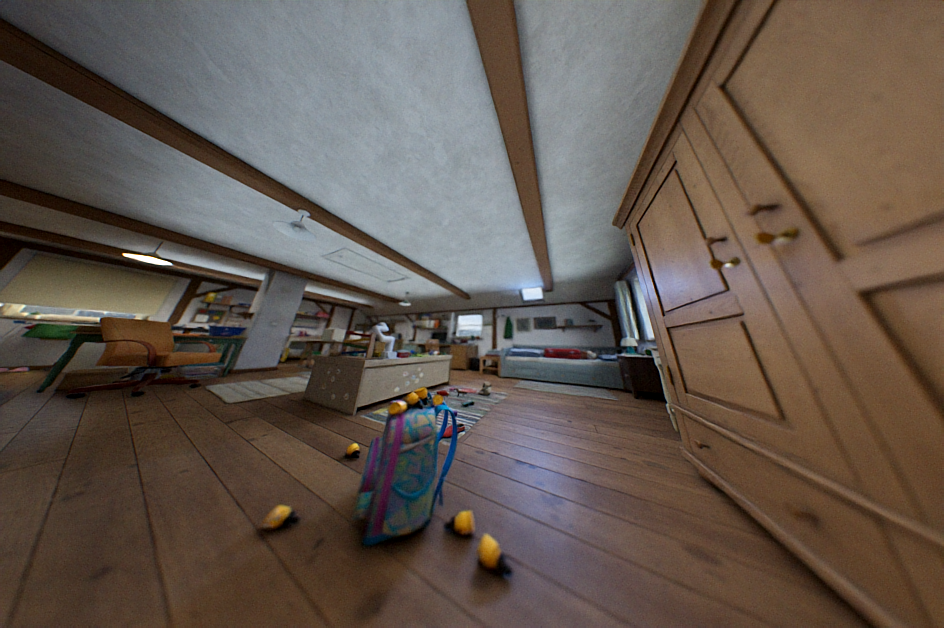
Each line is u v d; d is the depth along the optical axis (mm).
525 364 3100
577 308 3882
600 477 776
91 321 3026
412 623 354
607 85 908
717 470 668
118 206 1878
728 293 566
